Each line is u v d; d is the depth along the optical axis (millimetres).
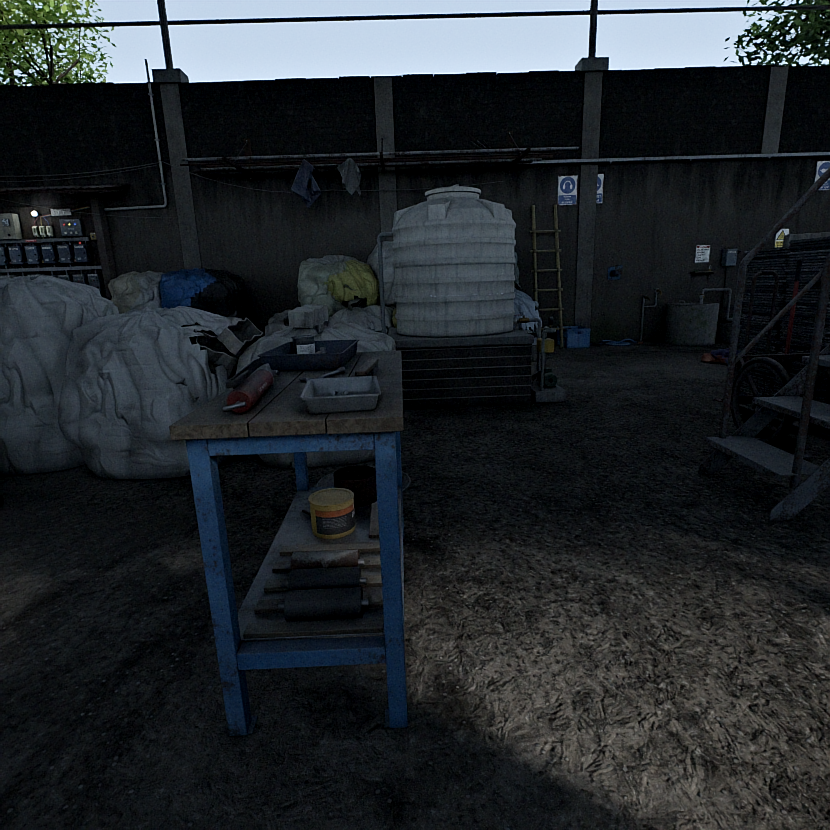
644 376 5652
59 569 2099
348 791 1139
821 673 1425
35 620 1775
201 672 1508
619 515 2404
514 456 3251
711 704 1336
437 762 1201
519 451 3341
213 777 1182
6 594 1935
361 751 1236
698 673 1441
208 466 1116
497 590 1857
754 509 2418
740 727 1265
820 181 2477
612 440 3499
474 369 4493
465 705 1359
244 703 1279
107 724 1337
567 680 1432
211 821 1085
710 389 4918
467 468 3071
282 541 1757
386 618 1219
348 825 1068
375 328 7061
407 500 2650
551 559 2049
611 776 1153
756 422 2796
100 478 3112
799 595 1769
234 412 1144
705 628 1622
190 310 3356
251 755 1235
